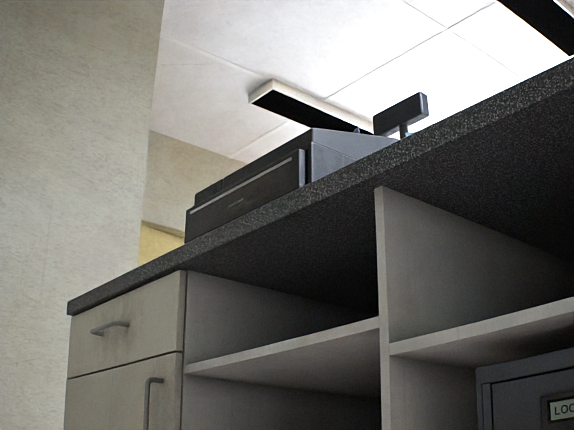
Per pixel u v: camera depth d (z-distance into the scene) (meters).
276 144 5.914
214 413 1.469
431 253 1.168
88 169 3.209
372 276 1.577
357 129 1.488
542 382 0.867
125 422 1.558
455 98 5.206
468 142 1.002
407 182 1.128
